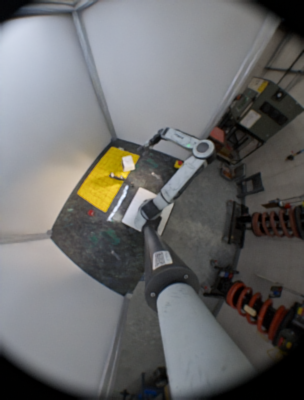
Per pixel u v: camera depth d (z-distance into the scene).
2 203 0.204
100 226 0.593
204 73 0.206
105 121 0.688
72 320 0.145
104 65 0.282
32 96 0.171
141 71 0.290
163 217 0.611
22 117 0.183
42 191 0.429
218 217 1.374
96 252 0.522
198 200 1.502
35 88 0.160
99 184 0.711
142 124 0.639
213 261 1.044
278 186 0.739
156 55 0.203
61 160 0.493
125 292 0.419
